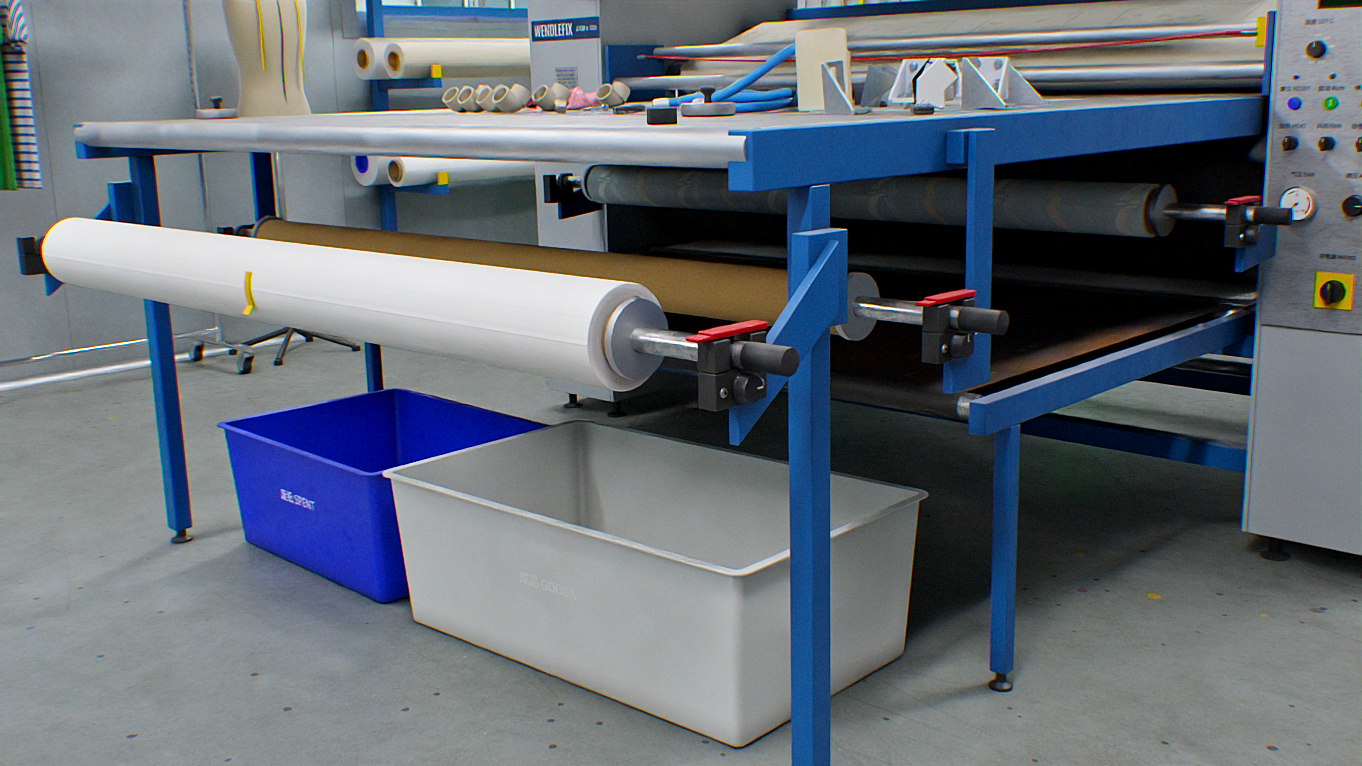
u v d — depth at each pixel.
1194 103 2.454
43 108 4.811
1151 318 2.769
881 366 2.376
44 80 4.800
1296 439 2.748
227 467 3.759
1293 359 2.725
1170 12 3.290
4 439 4.127
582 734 2.168
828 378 1.773
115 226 2.591
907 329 2.715
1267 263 2.722
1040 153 2.087
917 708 2.229
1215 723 2.153
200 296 2.316
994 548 2.242
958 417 2.168
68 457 3.904
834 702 2.257
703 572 2.062
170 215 5.195
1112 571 2.816
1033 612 2.612
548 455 2.877
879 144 1.786
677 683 2.162
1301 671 2.330
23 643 2.584
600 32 3.919
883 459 3.679
